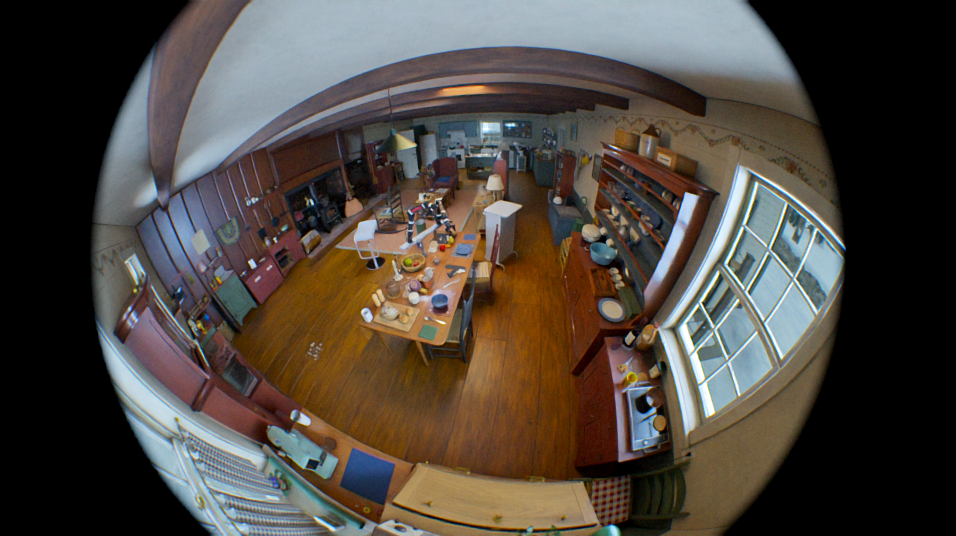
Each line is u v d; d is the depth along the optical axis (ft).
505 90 6.023
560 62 2.483
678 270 3.308
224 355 3.843
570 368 6.476
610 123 6.887
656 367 3.246
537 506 1.657
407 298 6.456
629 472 2.570
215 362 3.467
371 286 10.576
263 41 0.685
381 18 1.255
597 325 5.008
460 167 30.366
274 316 8.566
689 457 1.206
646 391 3.007
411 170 27.311
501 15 1.446
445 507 1.666
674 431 2.017
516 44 2.398
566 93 5.561
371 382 6.369
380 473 2.458
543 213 16.706
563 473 3.586
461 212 17.338
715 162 1.991
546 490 2.032
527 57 2.574
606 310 5.023
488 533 1.190
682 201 2.574
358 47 1.860
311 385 5.903
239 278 8.241
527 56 2.562
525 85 5.754
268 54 0.956
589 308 5.828
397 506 1.689
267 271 9.619
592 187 9.964
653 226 4.420
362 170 21.111
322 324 8.425
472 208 17.896
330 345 7.528
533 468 3.905
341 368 6.708
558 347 7.257
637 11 0.640
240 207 8.152
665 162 3.017
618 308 4.995
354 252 13.373
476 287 10.253
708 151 2.119
